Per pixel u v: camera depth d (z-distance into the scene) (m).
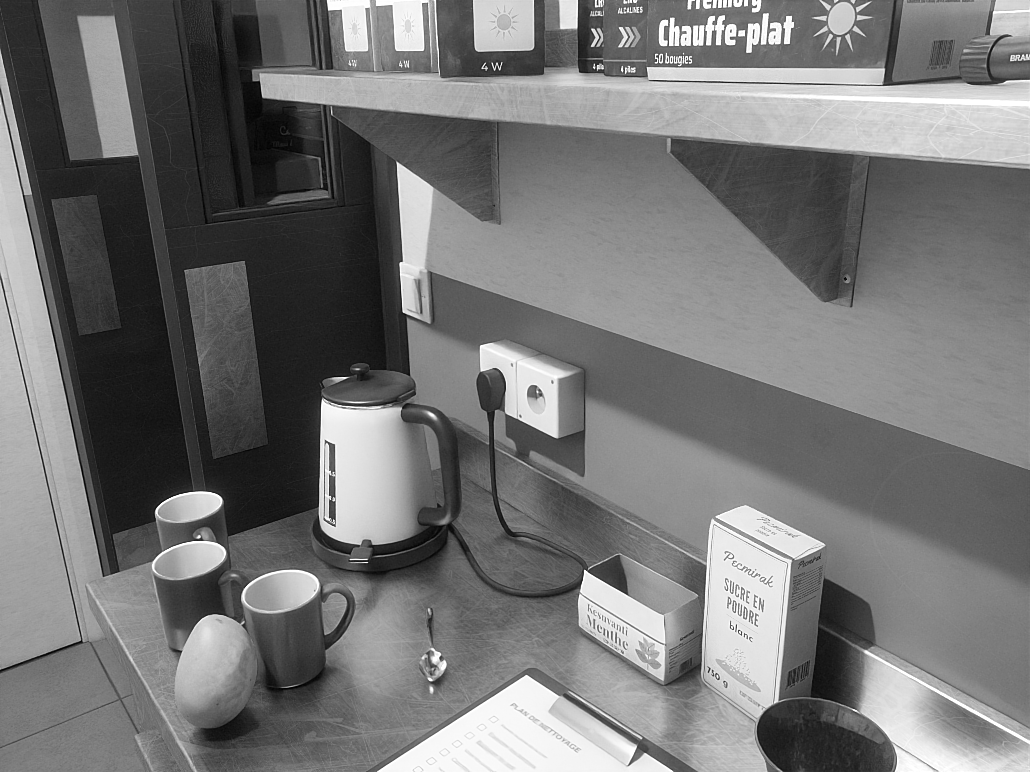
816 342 0.853
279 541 1.239
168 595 0.990
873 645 0.876
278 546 1.227
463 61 0.833
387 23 0.982
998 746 0.781
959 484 0.772
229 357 1.410
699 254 0.943
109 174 2.018
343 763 0.858
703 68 0.647
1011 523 0.744
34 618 2.445
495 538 1.233
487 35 0.826
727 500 0.992
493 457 1.247
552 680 0.955
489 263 1.252
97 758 2.135
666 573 1.074
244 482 1.486
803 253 0.773
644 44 0.743
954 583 0.797
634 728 0.892
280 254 1.414
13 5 1.834
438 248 1.349
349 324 1.519
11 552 2.363
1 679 2.410
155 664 1.001
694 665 0.973
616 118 0.628
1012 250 0.694
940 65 0.581
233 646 0.883
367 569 1.159
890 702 0.859
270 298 1.424
